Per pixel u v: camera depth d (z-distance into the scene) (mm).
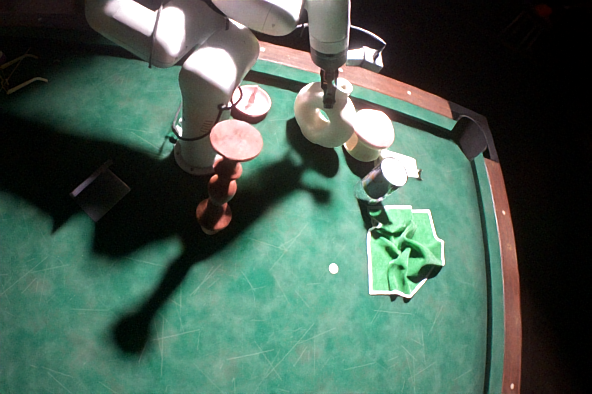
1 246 651
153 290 615
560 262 1239
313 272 626
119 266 636
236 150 422
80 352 558
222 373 541
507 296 525
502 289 536
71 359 551
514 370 438
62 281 620
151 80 859
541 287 1205
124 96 834
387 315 575
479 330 532
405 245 614
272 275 625
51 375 534
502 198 648
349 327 570
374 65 508
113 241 660
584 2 1228
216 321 587
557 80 2113
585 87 1639
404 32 2180
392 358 531
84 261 640
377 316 576
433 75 1978
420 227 660
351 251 643
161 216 685
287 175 728
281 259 640
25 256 642
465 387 475
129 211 690
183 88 507
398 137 782
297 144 767
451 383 486
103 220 680
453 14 2151
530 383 957
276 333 573
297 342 563
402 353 534
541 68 2015
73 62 899
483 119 776
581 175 1582
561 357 979
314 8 437
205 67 462
